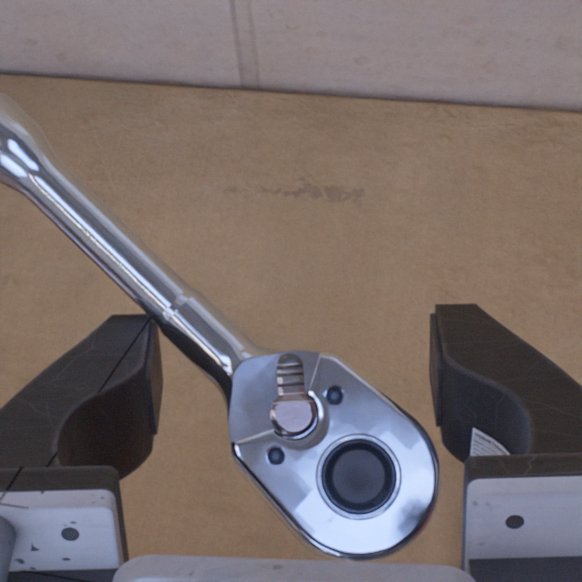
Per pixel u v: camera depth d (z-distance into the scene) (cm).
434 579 21.9
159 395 30.3
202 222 69.6
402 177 70.3
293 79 74.0
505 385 27.4
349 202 69.7
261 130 72.6
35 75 76.7
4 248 69.6
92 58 75.0
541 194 69.2
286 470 28.7
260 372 29.2
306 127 72.5
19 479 23.9
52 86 75.2
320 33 71.1
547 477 23.4
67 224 30.2
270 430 29.0
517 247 67.5
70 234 30.3
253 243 68.7
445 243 67.9
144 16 71.9
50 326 66.9
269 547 59.9
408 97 73.8
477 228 68.3
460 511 60.3
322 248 68.3
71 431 27.3
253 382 29.2
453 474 61.2
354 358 64.8
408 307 66.1
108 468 24.0
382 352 64.8
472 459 23.9
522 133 71.3
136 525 60.9
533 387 27.3
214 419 63.5
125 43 73.7
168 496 61.6
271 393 29.1
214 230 69.3
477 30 69.3
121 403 28.2
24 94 75.1
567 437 25.8
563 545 23.6
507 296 66.1
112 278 30.2
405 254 67.8
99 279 68.2
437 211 69.0
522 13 68.0
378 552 28.3
